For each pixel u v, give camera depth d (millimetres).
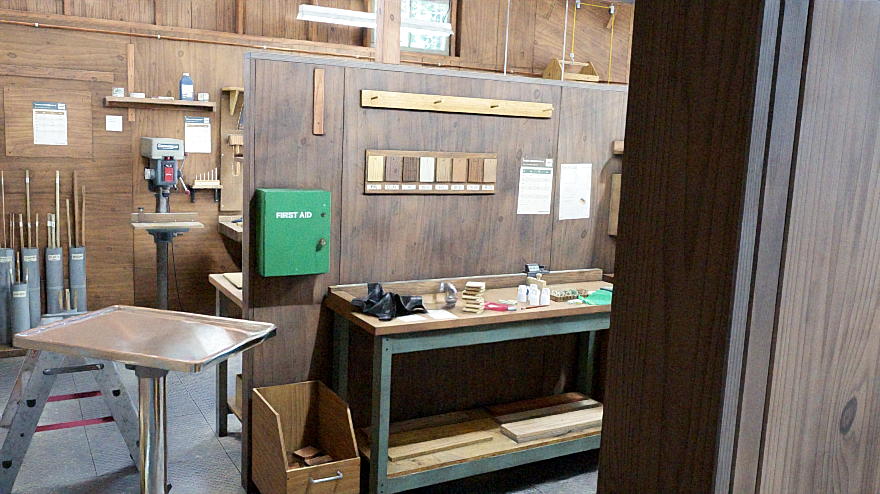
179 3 5712
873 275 597
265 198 3085
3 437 3170
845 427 609
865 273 591
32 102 5237
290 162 3248
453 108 3589
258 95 3137
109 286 5673
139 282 5777
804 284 554
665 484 575
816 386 581
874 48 554
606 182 4163
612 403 624
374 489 3102
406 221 3574
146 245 5763
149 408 2536
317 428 3439
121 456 3696
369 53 6438
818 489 603
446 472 3248
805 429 582
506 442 3483
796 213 537
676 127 554
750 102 498
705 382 539
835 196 557
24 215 5323
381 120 3432
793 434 575
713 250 529
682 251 553
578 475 3712
